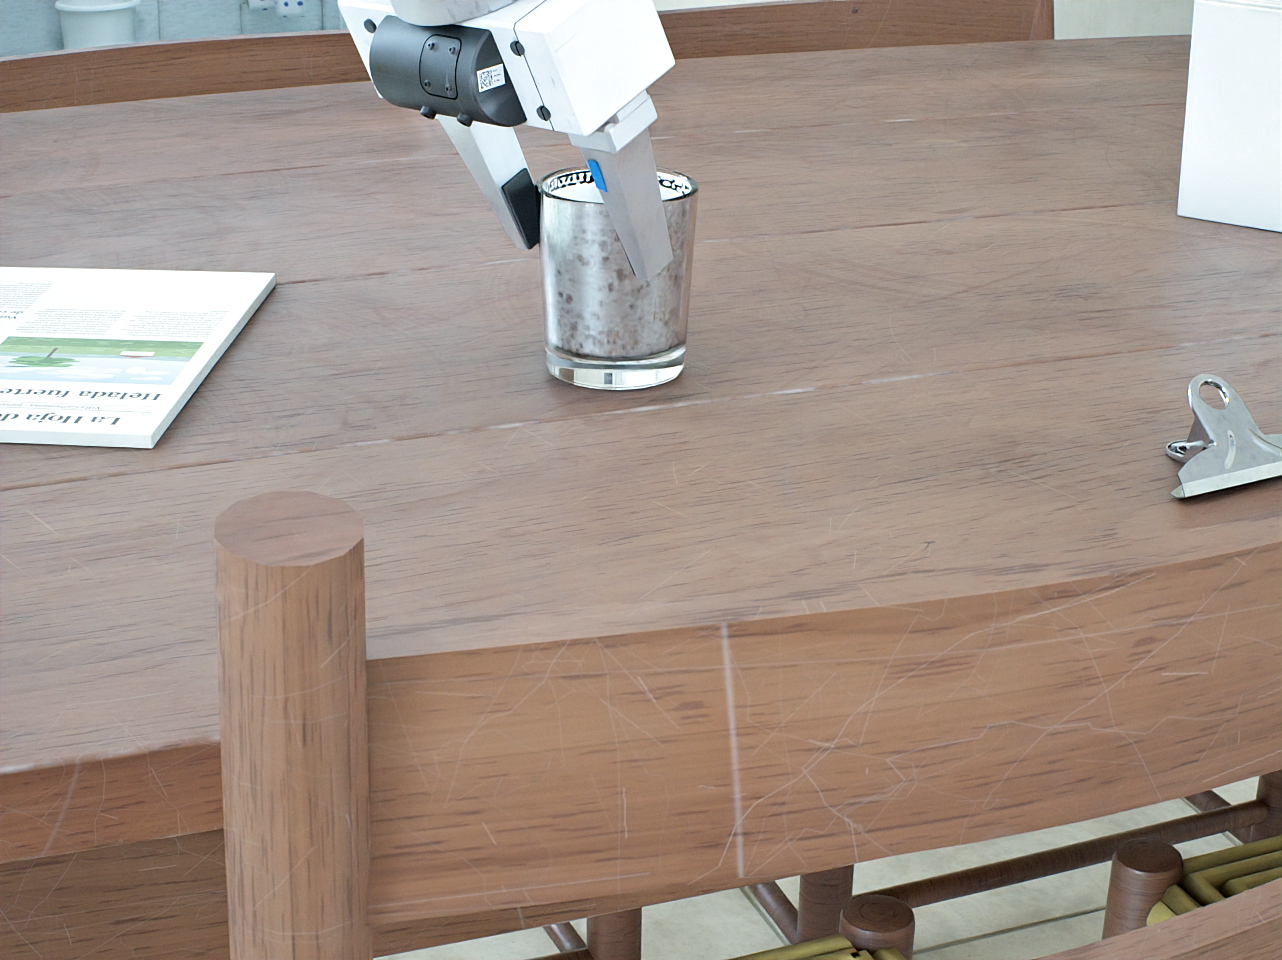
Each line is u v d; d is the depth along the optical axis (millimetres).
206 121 1353
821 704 455
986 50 1588
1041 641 465
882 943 1064
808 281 1057
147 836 644
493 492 813
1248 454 827
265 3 5118
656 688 443
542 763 443
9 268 1046
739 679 447
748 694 449
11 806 625
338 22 5408
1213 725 493
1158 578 470
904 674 457
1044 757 477
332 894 434
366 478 824
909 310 1019
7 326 965
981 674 463
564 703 439
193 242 1108
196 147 1292
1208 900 1106
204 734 642
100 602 722
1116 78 1511
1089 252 1112
